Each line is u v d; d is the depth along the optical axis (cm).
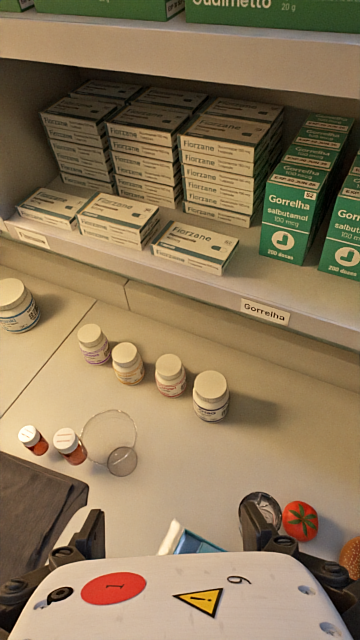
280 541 17.6
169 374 75.1
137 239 45.2
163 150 45.3
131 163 48.7
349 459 70.9
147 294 87.7
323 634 10.4
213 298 43.6
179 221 49.5
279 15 23.5
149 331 92.5
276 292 40.9
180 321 89.1
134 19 27.6
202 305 84.3
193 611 11.1
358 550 59.2
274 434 74.8
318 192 35.8
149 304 90.0
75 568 14.4
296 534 61.2
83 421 79.7
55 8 29.8
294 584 12.7
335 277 41.5
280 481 69.5
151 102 48.8
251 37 23.5
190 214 50.2
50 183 57.4
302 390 80.0
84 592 12.5
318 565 16.4
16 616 15.0
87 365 88.0
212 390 70.8
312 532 61.0
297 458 71.7
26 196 52.9
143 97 49.9
